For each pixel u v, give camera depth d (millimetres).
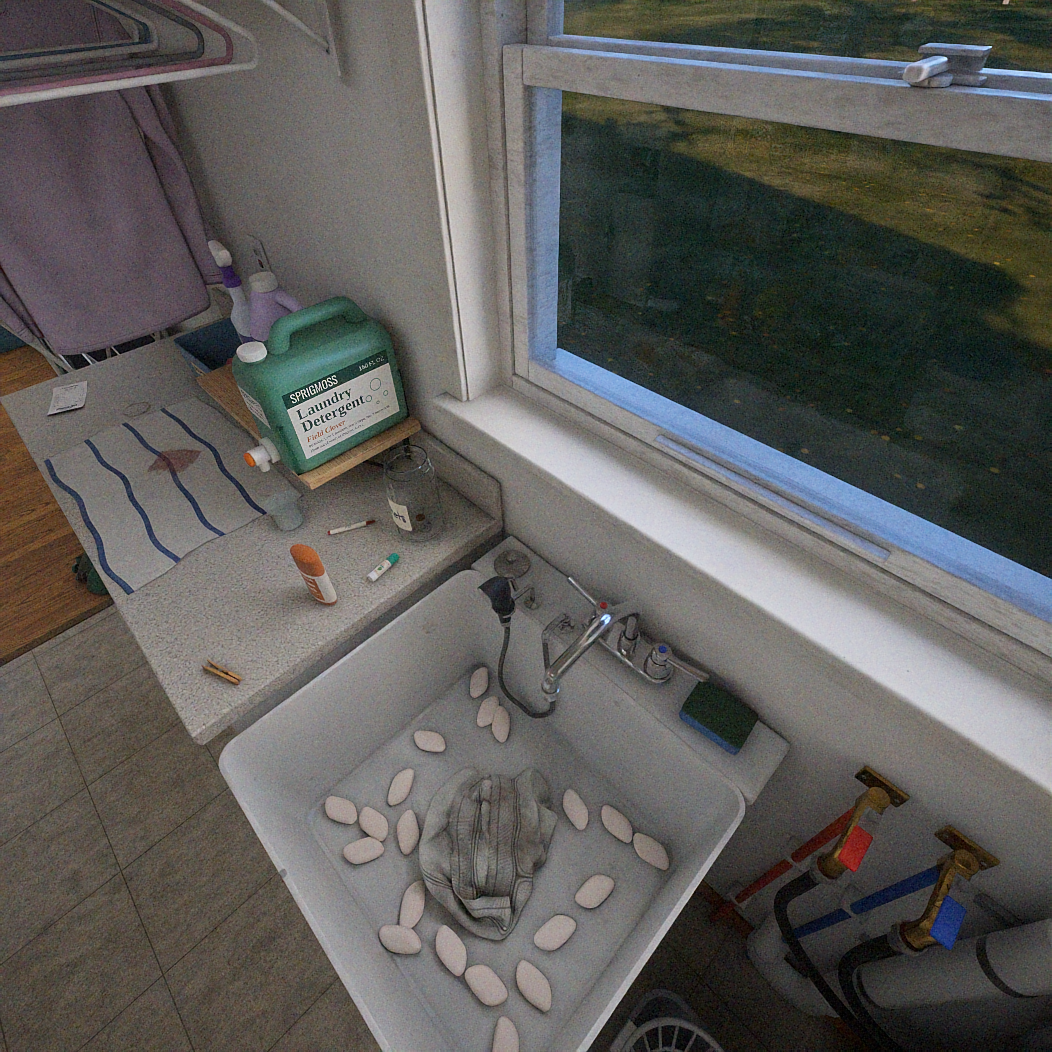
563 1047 691
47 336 1221
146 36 942
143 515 1118
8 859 1510
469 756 1110
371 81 718
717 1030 1239
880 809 689
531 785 1027
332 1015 1273
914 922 632
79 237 1182
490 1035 826
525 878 916
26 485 2584
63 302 1210
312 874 816
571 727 1068
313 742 962
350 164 848
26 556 2276
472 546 1073
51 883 1469
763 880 1043
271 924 1395
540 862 960
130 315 1317
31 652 1960
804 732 783
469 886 923
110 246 1226
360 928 844
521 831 943
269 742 883
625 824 999
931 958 748
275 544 1056
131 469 1220
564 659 717
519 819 952
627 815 1028
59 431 1326
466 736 1139
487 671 1223
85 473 1215
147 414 1366
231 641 910
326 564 1019
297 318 886
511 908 923
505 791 986
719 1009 1263
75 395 1433
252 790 851
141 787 1632
